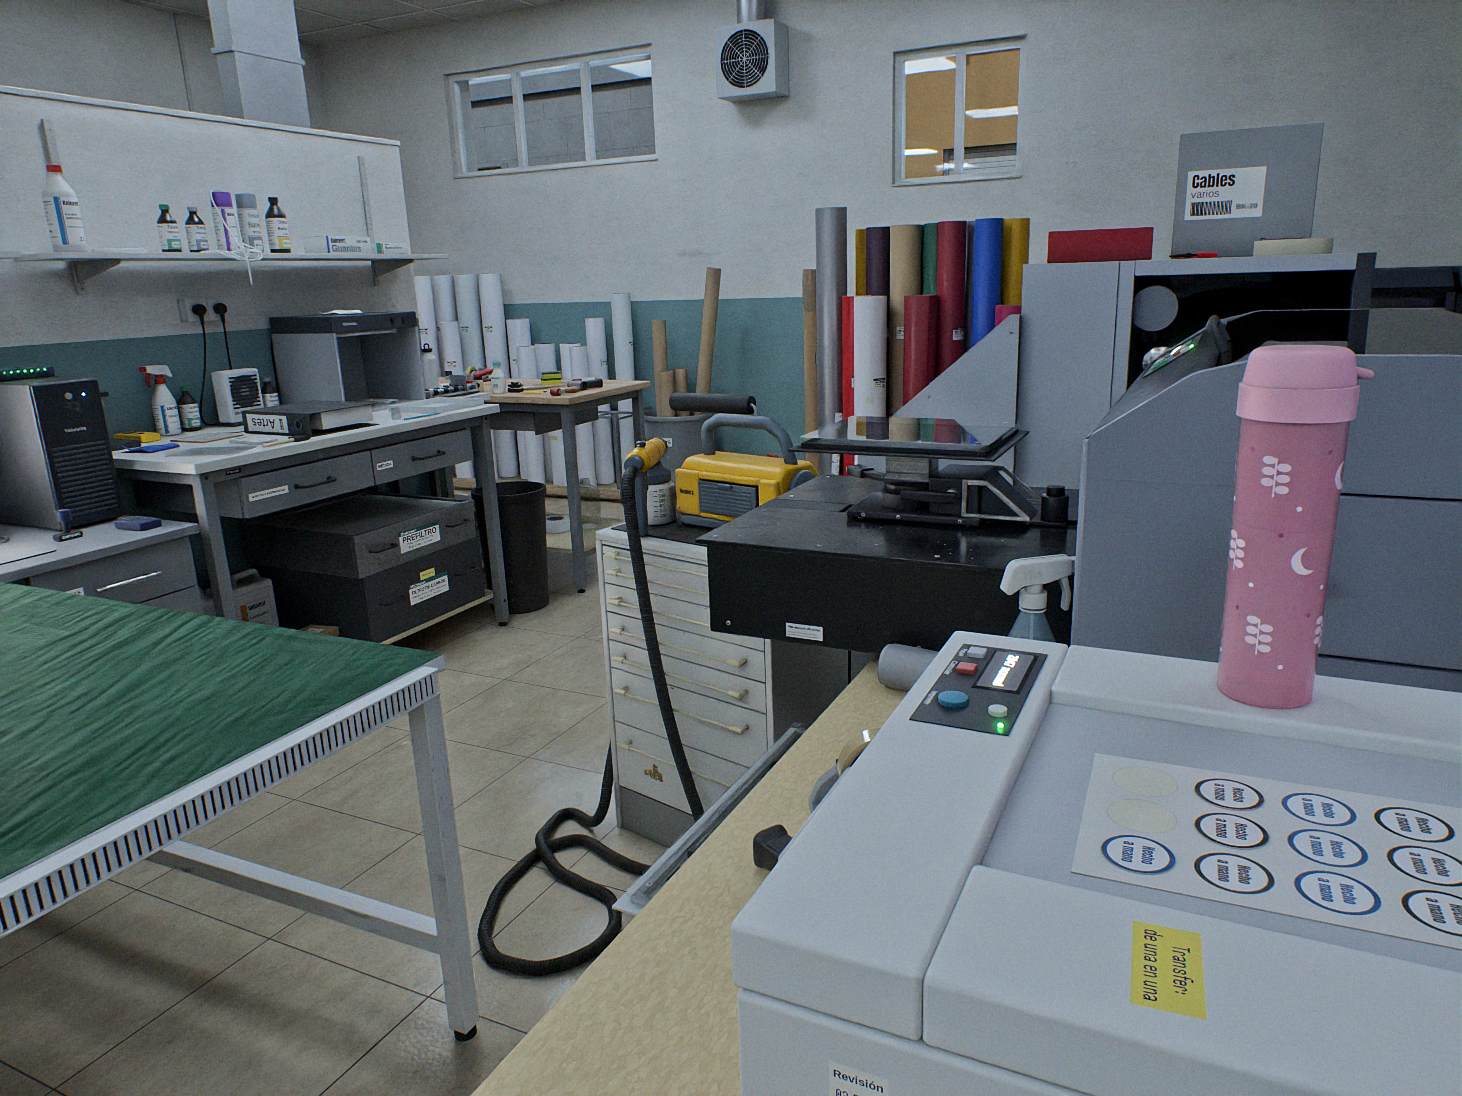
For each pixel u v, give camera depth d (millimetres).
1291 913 500
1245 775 637
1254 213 2109
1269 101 4609
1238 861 544
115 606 1985
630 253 6263
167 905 2271
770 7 5499
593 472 6367
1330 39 4453
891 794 605
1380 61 4395
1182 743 682
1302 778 631
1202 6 4630
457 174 6733
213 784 1257
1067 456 2096
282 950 2103
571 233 6413
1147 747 678
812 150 5596
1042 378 2075
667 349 6319
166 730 1411
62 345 3057
